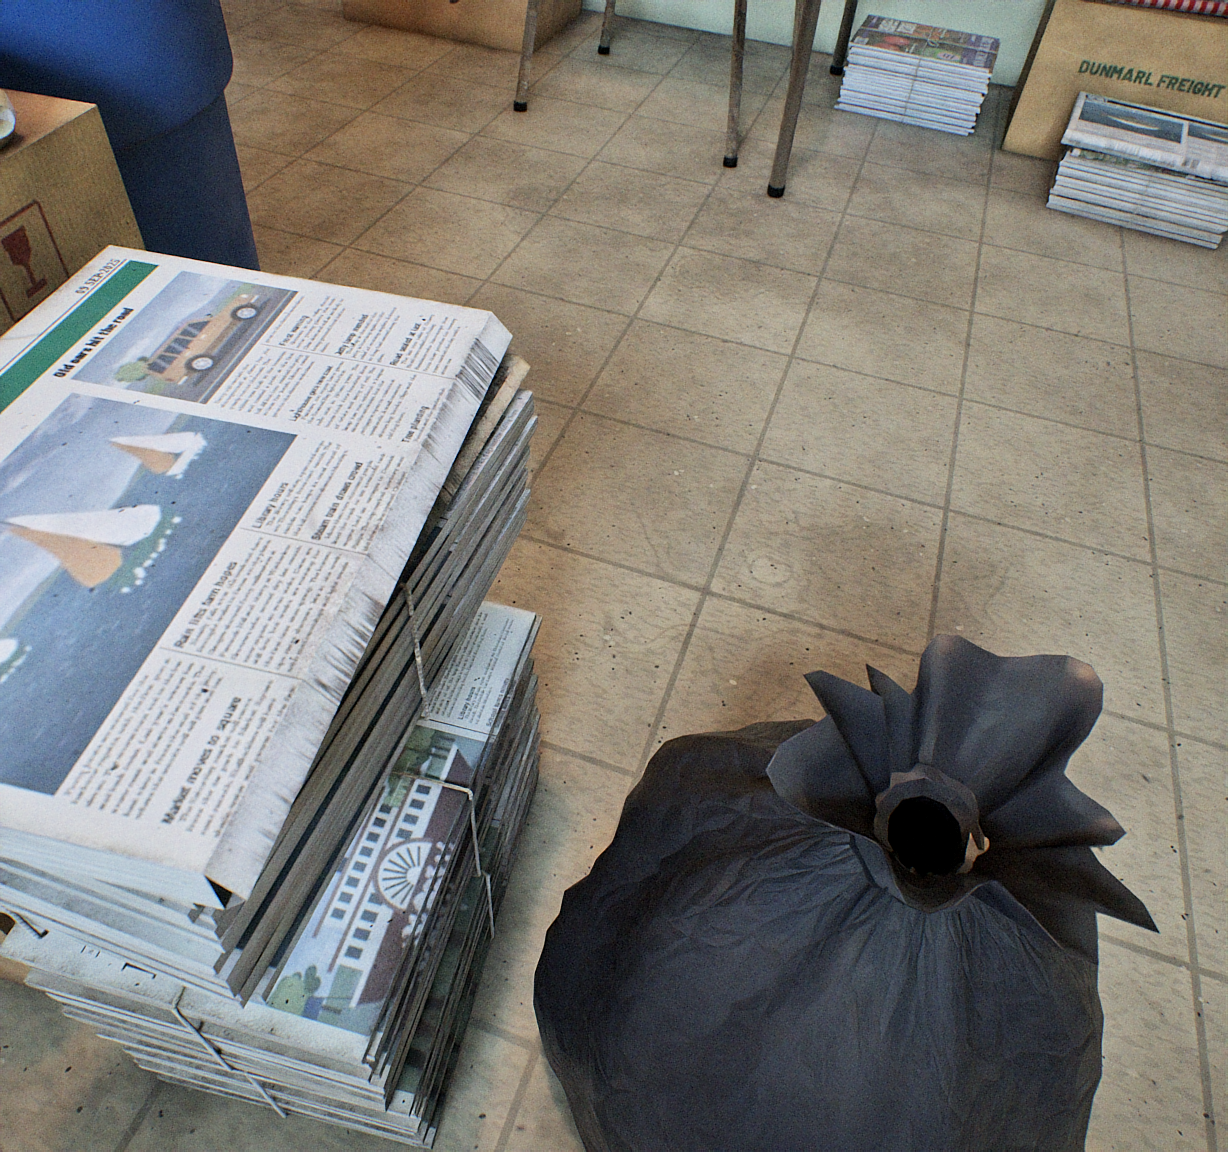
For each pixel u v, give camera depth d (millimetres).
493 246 1387
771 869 403
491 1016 645
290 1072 483
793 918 392
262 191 1463
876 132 1777
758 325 1280
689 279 1355
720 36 2110
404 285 1296
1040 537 1017
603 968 492
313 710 289
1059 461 1112
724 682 856
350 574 320
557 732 808
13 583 304
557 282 1327
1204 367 1274
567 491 1023
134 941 301
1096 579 977
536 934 686
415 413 382
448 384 398
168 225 765
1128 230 1552
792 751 345
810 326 1286
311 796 327
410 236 1393
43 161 437
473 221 1437
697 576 946
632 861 518
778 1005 384
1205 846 769
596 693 839
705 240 1439
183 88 711
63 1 609
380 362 404
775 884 398
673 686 849
